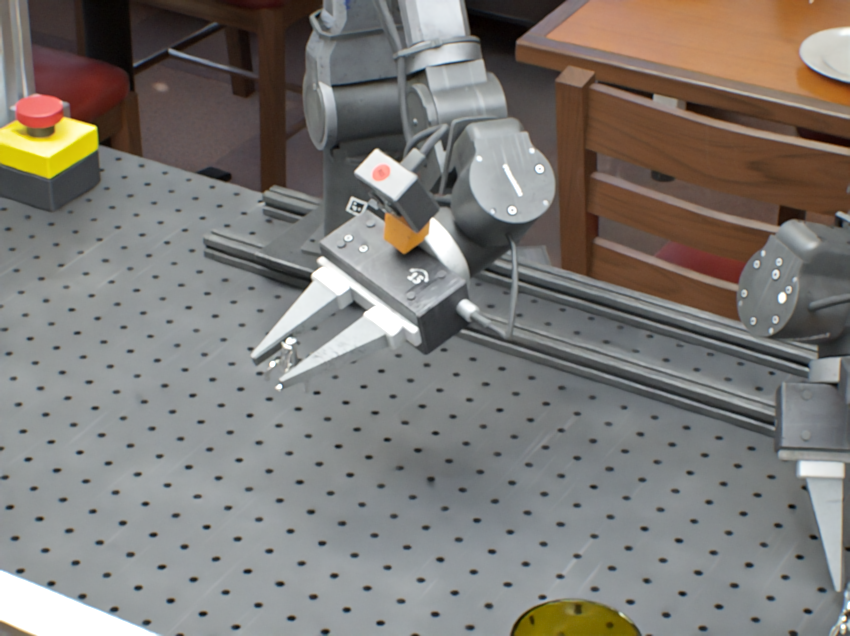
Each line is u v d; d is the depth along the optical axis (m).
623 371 1.569
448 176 1.430
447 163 1.401
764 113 2.432
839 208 2.150
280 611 1.349
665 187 3.844
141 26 4.426
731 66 2.493
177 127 4.021
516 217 1.358
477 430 1.528
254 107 4.102
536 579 1.381
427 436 1.521
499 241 1.391
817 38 2.521
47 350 1.611
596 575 1.386
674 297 2.337
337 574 1.383
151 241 1.759
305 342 1.627
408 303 1.368
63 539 1.410
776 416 1.385
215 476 1.474
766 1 2.664
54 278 1.704
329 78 1.608
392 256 1.401
